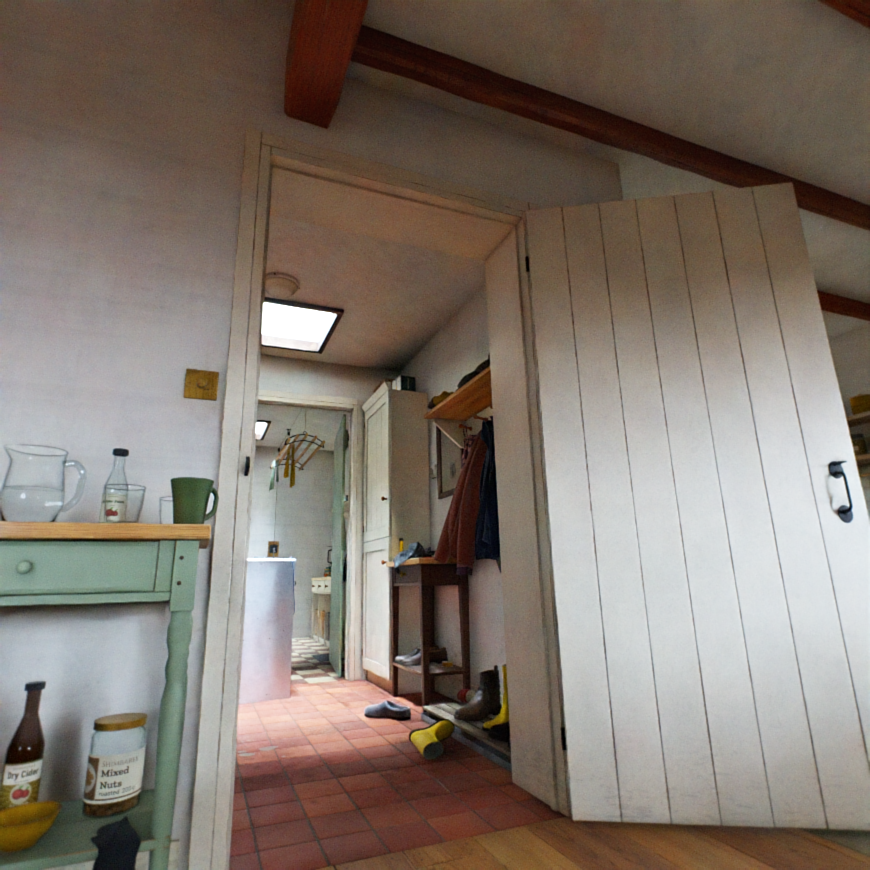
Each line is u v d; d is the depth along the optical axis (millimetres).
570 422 1875
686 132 2307
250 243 1706
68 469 1386
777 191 1984
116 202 1598
